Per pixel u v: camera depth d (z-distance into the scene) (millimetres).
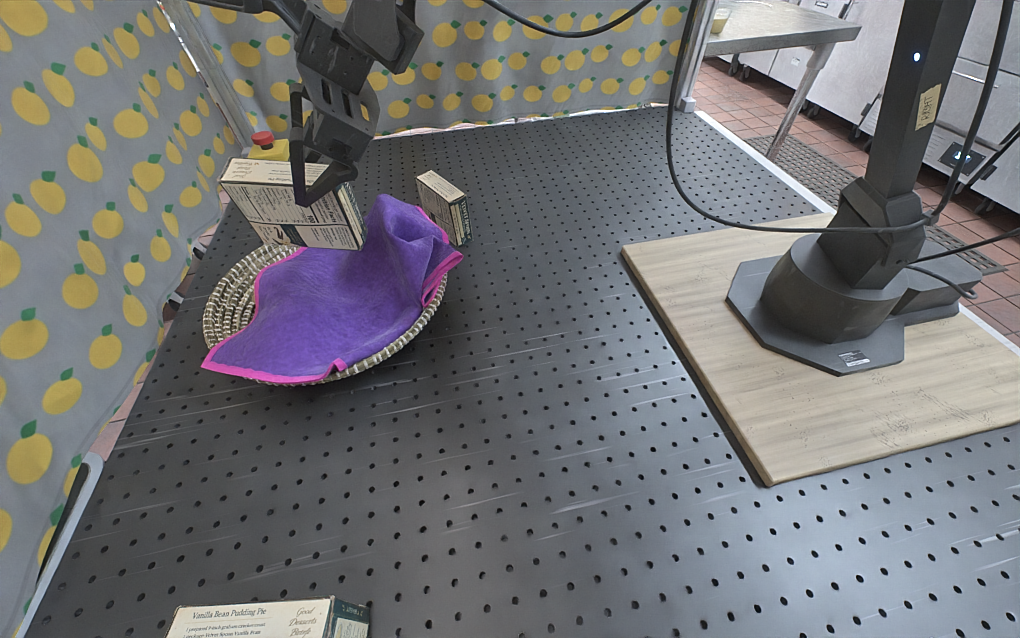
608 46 909
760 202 723
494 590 344
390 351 429
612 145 884
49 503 385
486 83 898
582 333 530
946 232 1944
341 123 276
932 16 276
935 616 325
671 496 391
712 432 434
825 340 478
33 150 431
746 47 1157
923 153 343
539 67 907
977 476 397
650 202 732
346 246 427
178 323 559
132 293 520
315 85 282
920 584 339
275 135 892
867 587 339
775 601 334
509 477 407
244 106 855
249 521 385
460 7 796
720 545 362
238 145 871
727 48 1146
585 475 407
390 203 490
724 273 578
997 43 263
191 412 465
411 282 468
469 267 624
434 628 327
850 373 458
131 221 540
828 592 337
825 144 2586
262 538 375
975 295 484
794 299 475
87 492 607
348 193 386
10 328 371
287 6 272
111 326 469
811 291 454
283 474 415
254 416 460
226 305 494
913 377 456
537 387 477
